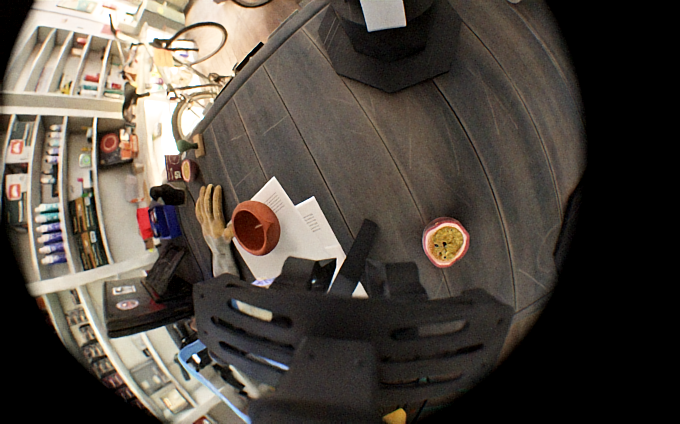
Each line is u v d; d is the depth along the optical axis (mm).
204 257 469
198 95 1181
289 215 297
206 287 68
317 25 262
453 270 159
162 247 722
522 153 115
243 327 57
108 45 1250
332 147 256
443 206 176
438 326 153
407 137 202
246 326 57
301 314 52
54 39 720
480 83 144
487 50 132
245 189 353
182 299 394
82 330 301
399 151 208
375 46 179
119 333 186
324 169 264
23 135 403
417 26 132
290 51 291
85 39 1011
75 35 931
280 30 302
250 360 52
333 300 50
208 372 762
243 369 50
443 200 176
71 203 716
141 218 707
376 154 224
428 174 188
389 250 211
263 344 54
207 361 632
